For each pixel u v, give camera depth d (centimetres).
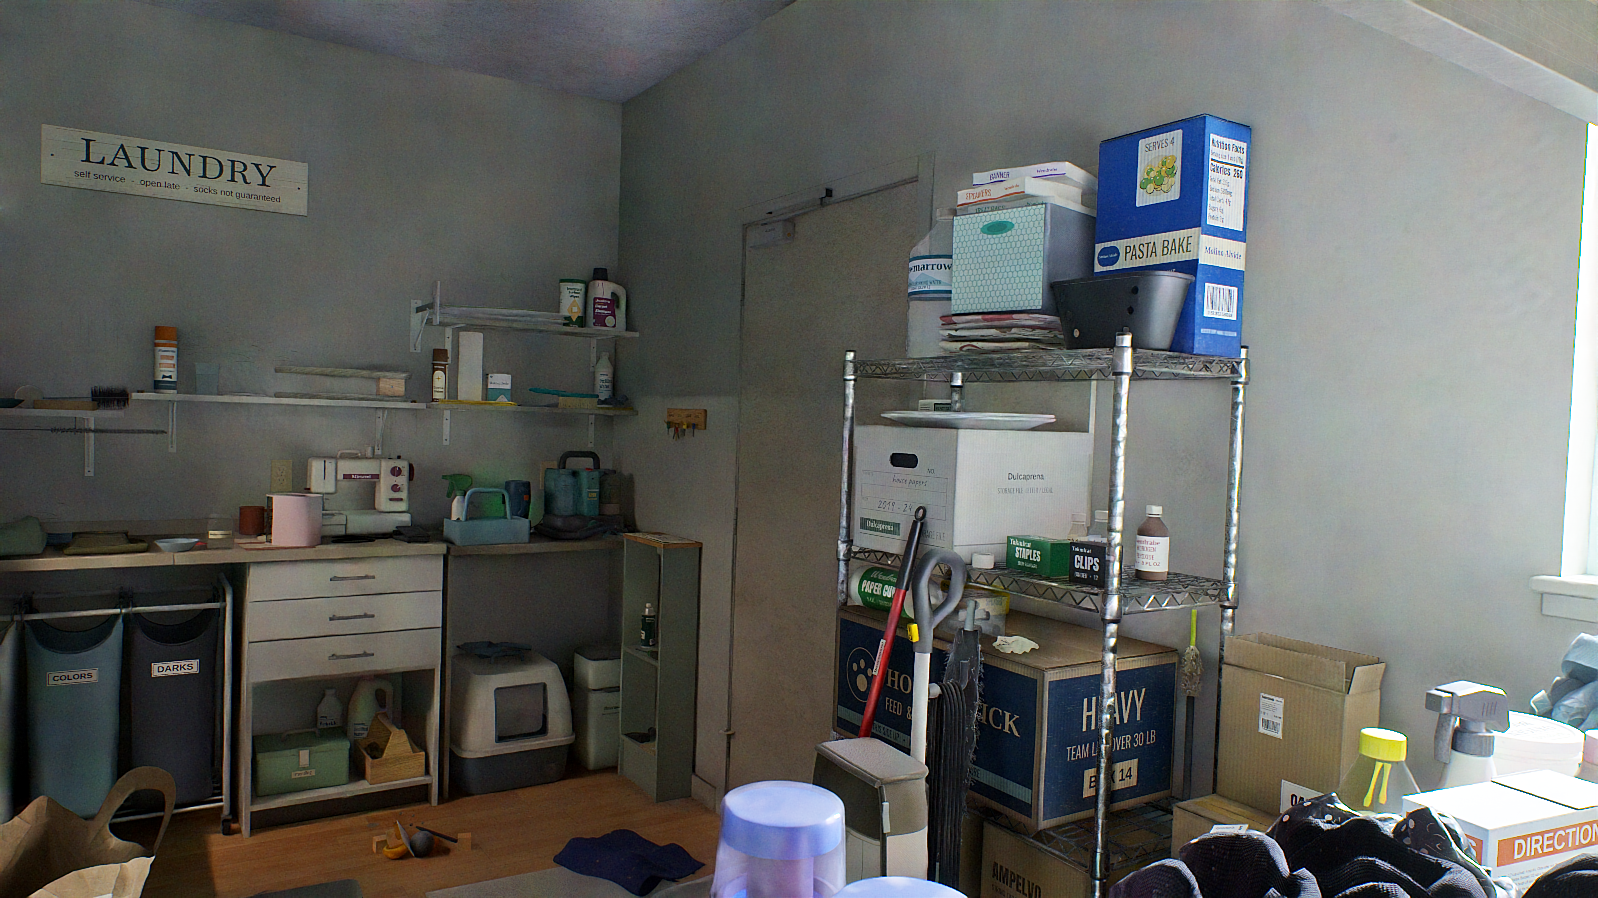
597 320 419.5
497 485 417.2
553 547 381.4
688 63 385.3
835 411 304.9
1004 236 198.3
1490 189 158.8
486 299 411.2
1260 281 190.8
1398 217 170.2
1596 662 115.1
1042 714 180.9
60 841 145.2
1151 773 197.1
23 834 144.7
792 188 325.3
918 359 212.7
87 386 341.4
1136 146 188.7
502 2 333.5
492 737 369.7
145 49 345.5
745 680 347.6
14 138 327.8
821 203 306.9
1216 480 198.1
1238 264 182.9
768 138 337.8
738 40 355.0
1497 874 67.3
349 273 383.3
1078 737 185.5
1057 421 229.9
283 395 360.1
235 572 359.0
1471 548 160.6
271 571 326.1
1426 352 166.4
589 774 395.8
